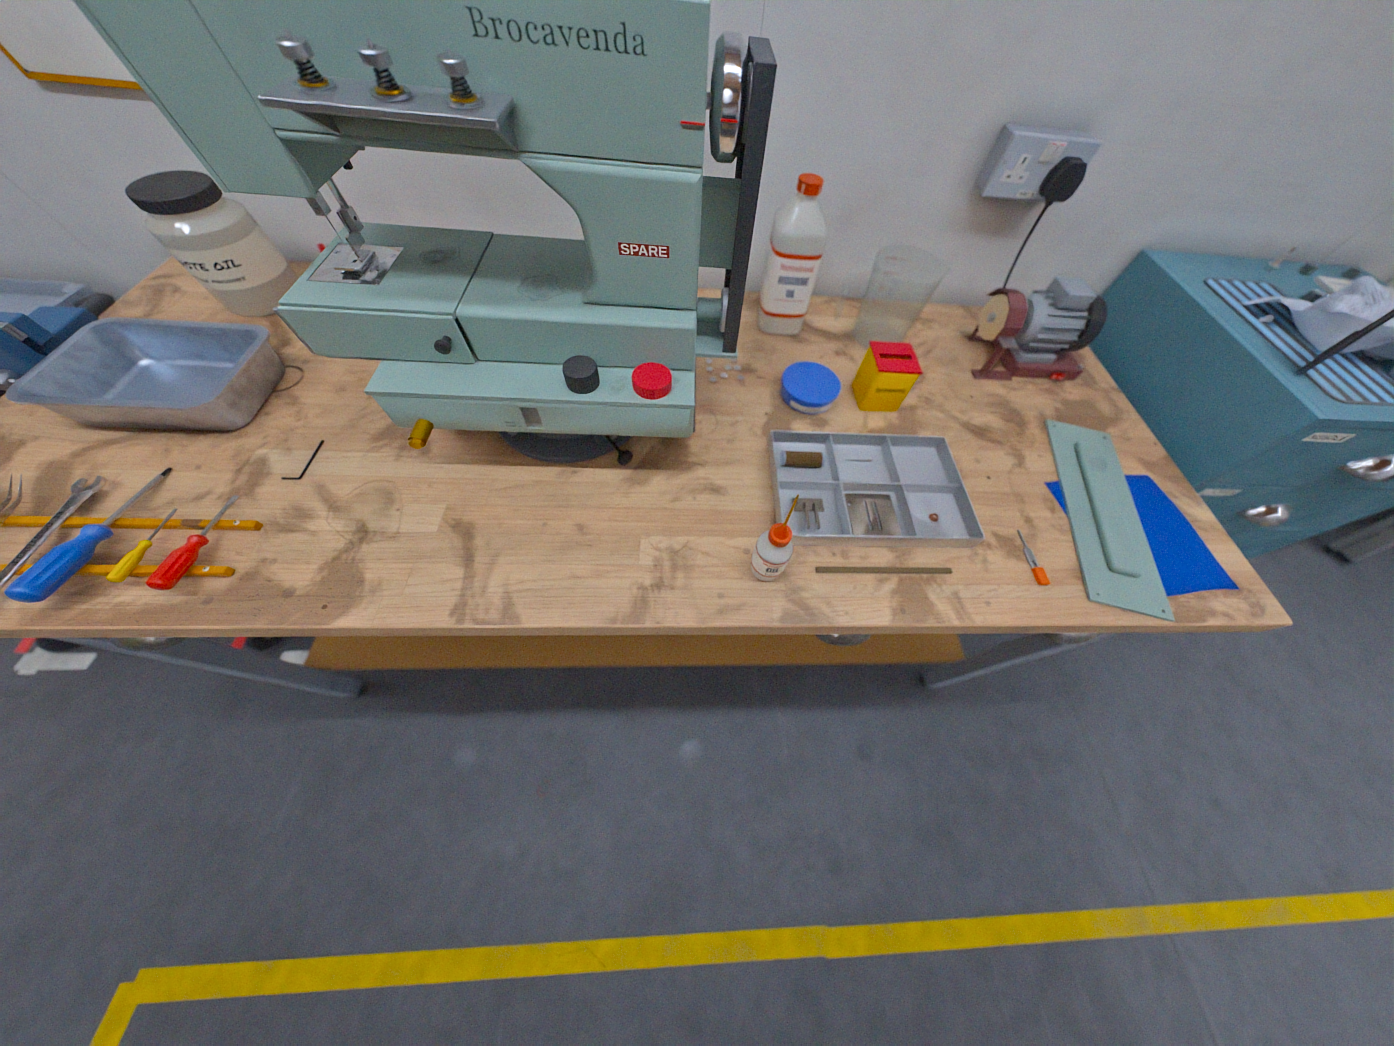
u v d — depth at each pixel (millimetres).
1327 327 663
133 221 744
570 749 1152
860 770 1185
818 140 673
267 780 1062
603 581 524
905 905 1041
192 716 1118
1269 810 1220
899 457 668
